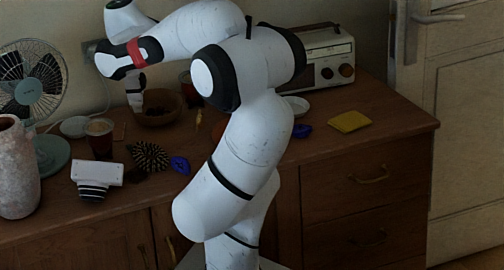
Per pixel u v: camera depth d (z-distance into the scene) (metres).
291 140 1.825
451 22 2.040
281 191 1.790
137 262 1.753
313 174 1.797
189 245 1.788
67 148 1.899
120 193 1.712
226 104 1.131
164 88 2.053
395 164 1.856
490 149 2.281
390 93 1.977
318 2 2.165
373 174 1.849
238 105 1.137
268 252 1.868
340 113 1.915
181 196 1.298
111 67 1.463
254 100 1.142
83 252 1.707
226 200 1.248
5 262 1.647
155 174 1.765
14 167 1.596
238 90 1.118
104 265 1.739
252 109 1.140
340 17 2.207
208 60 1.119
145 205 1.679
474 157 2.274
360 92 2.002
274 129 1.125
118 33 1.514
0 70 1.728
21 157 1.601
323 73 1.993
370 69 2.315
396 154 1.844
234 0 2.084
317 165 1.789
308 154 1.760
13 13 1.916
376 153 1.825
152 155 1.845
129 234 1.714
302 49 1.174
